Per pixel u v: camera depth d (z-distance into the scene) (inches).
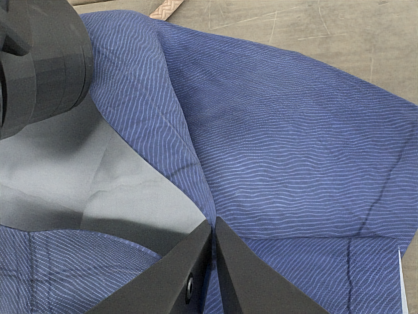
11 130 5.90
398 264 6.74
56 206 8.77
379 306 6.59
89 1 11.37
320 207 7.13
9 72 5.28
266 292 3.50
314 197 7.14
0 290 6.77
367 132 7.76
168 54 9.59
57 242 6.40
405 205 7.22
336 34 9.15
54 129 9.62
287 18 9.62
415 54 8.55
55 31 6.26
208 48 9.56
